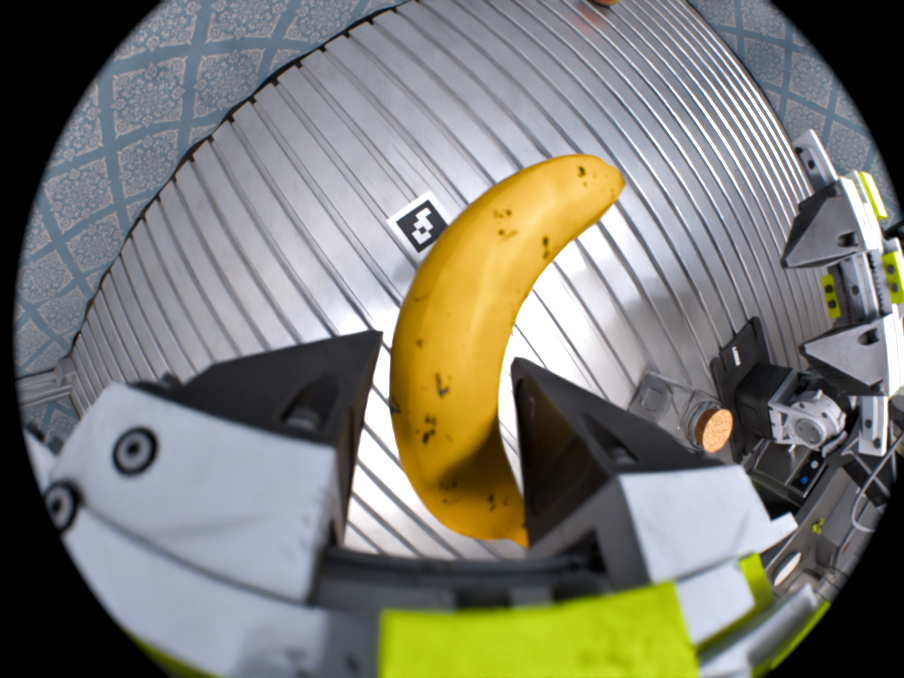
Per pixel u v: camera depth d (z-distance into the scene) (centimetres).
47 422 21.5
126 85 12.5
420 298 8.7
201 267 29.8
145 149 21.2
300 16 21.4
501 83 30.3
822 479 49.5
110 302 28.5
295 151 29.4
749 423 33.9
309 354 6.9
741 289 35.2
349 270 31.4
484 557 36.0
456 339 8.3
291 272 32.1
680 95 31.7
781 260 10.2
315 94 28.7
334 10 23.6
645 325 34.4
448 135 31.8
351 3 24.2
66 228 16.7
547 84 31.6
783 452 69.4
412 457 8.8
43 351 21.2
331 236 30.9
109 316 28.7
